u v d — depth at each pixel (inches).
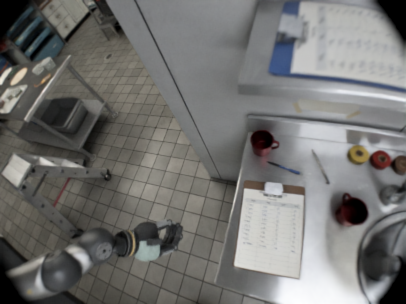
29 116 58.73
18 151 108.14
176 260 60.95
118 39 133.65
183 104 35.41
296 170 30.21
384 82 9.92
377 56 10.79
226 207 64.54
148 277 60.52
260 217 28.35
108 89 109.15
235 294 52.90
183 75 28.77
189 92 31.88
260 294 24.20
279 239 26.44
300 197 28.15
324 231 25.55
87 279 64.56
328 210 26.56
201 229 63.39
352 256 23.26
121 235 18.27
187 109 36.36
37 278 11.55
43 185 89.84
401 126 24.04
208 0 18.17
